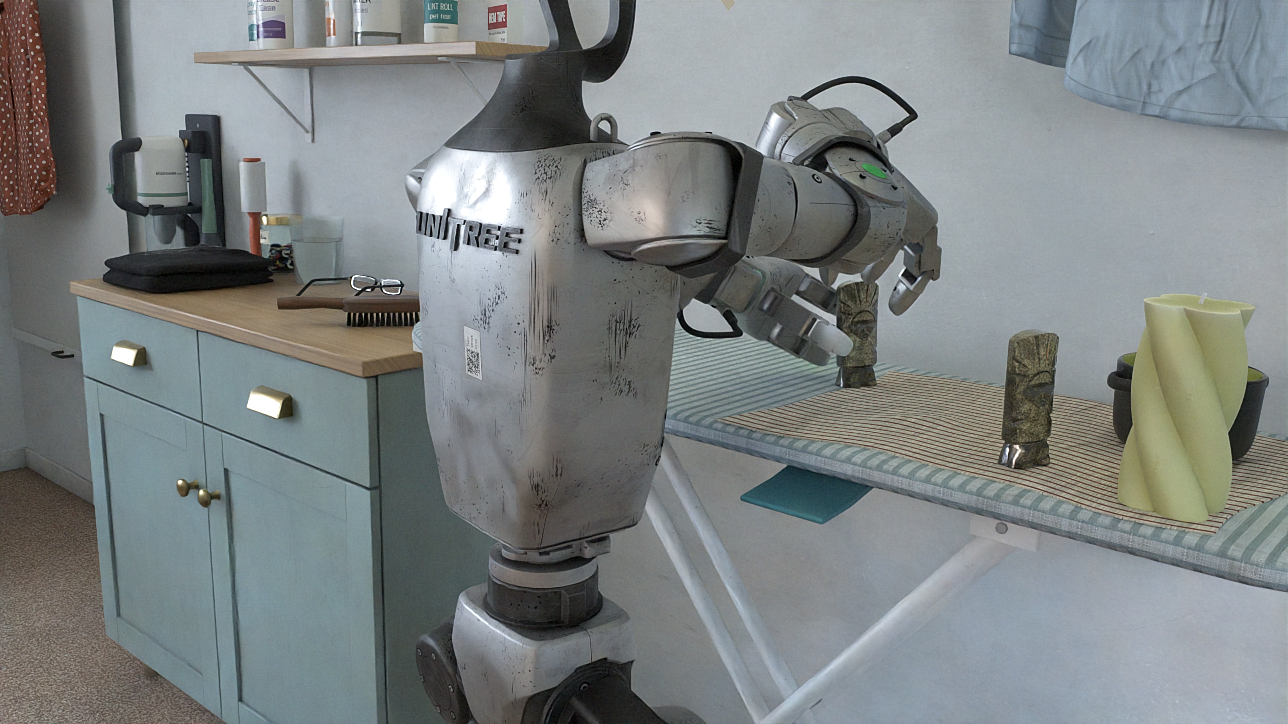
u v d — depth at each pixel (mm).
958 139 1348
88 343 2107
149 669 2278
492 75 1877
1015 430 888
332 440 1588
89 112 2846
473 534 1700
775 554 1624
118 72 2782
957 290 1377
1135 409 798
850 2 1418
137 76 2718
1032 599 1369
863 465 915
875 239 805
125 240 2810
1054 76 1261
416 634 1645
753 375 1204
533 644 827
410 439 1580
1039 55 1212
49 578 2742
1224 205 1164
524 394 759
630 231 703
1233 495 840
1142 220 1221
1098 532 791
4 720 2104
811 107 940
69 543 2964
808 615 1600
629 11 784
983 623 1418
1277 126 1031
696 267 726
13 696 2191
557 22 846
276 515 1739
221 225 2526
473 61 1746
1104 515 798
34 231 3197
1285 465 919
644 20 1644
